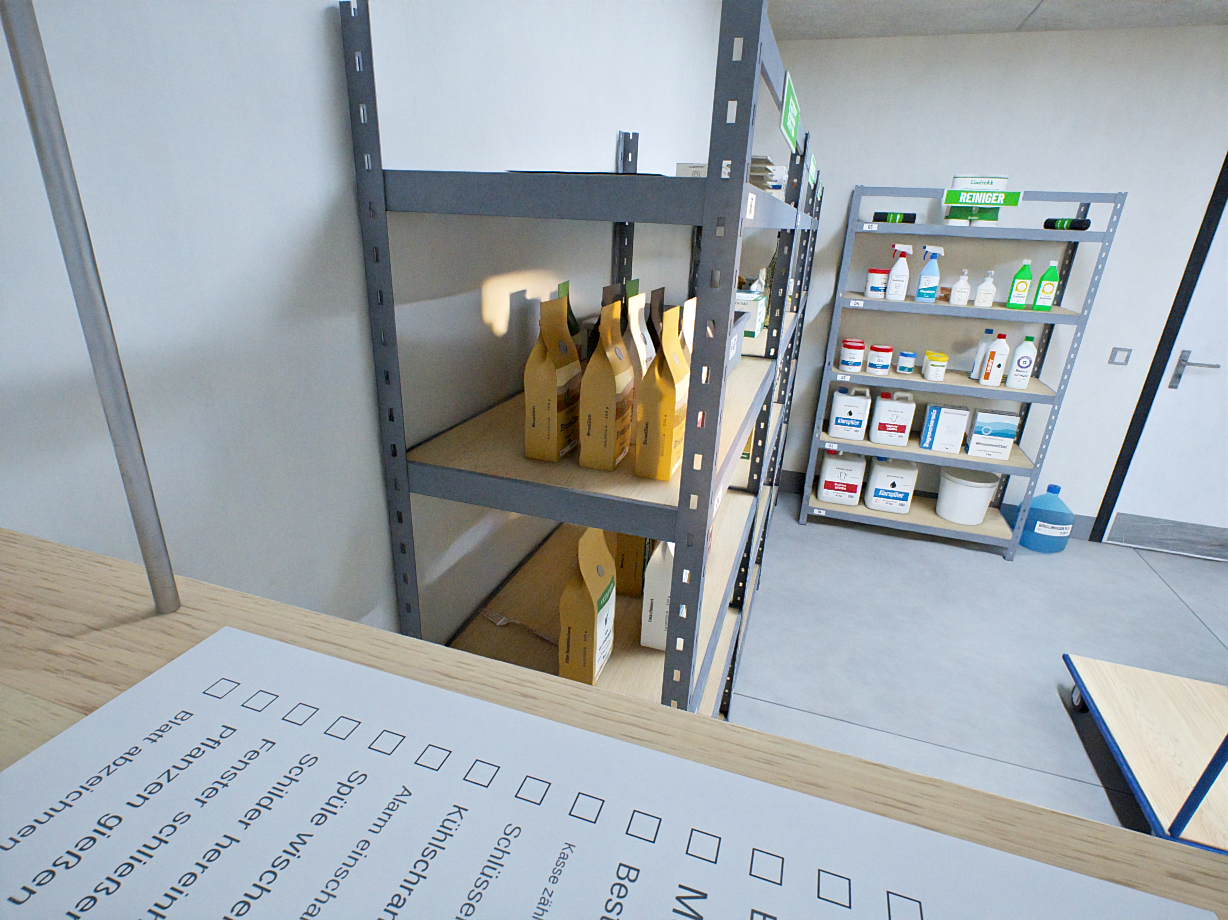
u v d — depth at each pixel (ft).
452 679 0.701
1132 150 9.698
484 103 3.167
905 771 0.608
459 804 0.536
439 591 3.478
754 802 0.551
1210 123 9.318
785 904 0.469
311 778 0.554
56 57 1.459
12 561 0.886
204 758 0.569
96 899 0.451
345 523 2.655
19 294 1.460
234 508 2.114
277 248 2.119
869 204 11.051
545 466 2.790
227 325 1.985
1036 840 0.544
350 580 2.743
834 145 10.921
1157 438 10.856
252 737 0.594
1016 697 7.654
